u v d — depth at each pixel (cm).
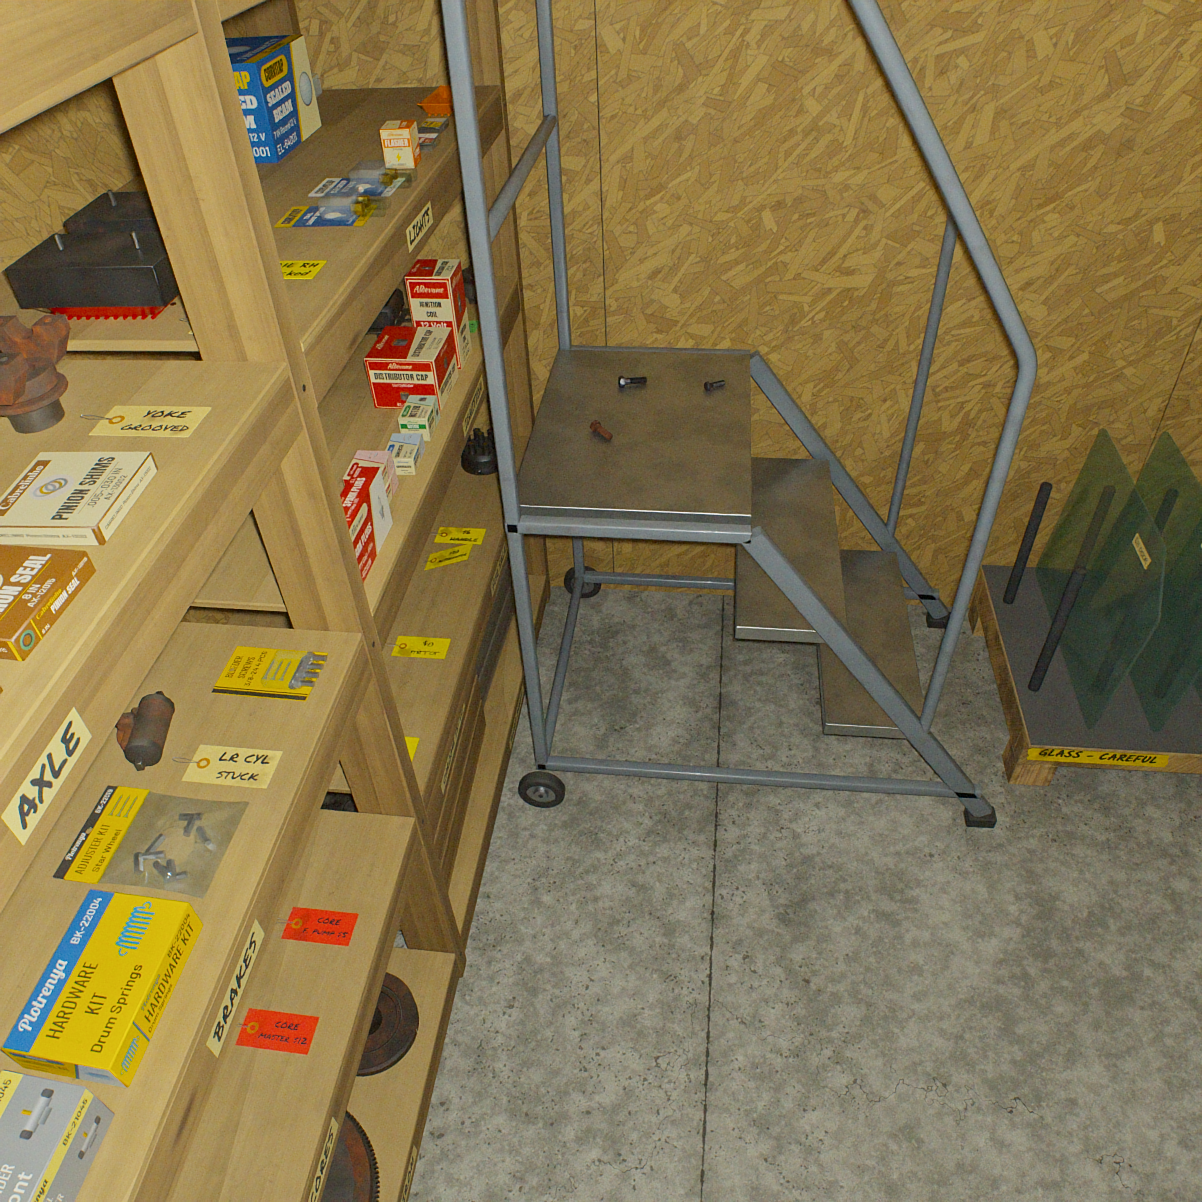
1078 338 190.4
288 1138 105.4
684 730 216.0
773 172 176.1
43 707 57.4
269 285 84.2
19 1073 69.1
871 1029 163.5
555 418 176.2
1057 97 161.0
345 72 172.2
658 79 167.4
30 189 114.1
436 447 142.6
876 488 221.2
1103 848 188.4
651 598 249.7
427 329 152.5
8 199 110.5
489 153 173.3
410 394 149.1
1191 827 191.0
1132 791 198.5
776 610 171.8
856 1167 146.8
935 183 173.7
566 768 196.5
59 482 71.7
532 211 186.5
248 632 113.6
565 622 244.0
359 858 133.4
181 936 80.9
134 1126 71.5
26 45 51.8
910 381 201.7
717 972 172.6
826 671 194.1
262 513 102.1
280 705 104.5
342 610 110.9
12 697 57.2
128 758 96.9
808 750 210.4
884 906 181.2
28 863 56.6
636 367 189.7
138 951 78.5
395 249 117.0
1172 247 175.6
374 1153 141.0
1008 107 163.2
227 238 81.1
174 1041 76.6
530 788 197.2
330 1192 134.9
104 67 59.0
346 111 155.9
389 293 115.9
